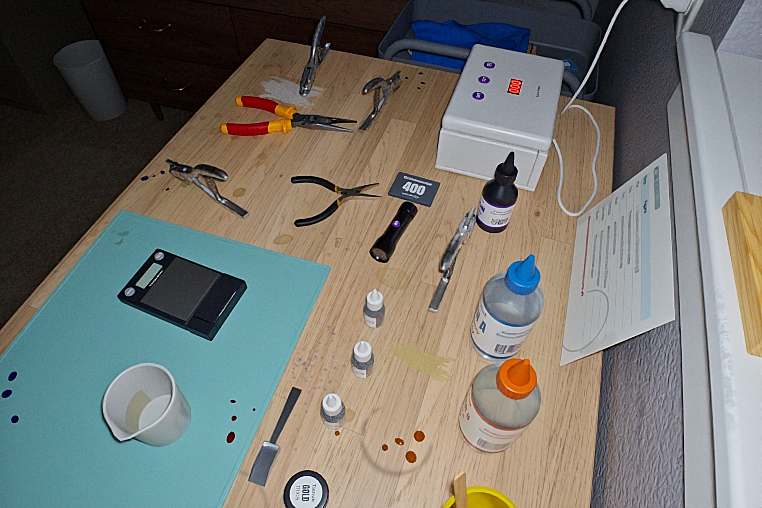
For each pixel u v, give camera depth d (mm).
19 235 1574
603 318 462
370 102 764
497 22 1073
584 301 506
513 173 533
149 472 423
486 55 687
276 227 603
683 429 315
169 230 598
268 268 562
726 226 291
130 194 639
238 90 785
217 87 1615
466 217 584
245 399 466
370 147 697
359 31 1279
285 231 599
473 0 1053
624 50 860
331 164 674
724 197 310
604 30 1168
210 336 497
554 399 468
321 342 506
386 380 481
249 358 493
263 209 622
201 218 613
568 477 423
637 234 477
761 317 235
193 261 568
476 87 637
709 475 249
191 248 580
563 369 487
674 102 476
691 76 401
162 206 625
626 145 675
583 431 449
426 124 730
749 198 285
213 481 419
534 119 596
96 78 1803
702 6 496
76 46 1859
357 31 1281
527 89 635
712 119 362
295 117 717
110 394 406
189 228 598
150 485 416
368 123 726
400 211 592
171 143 703
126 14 1497
